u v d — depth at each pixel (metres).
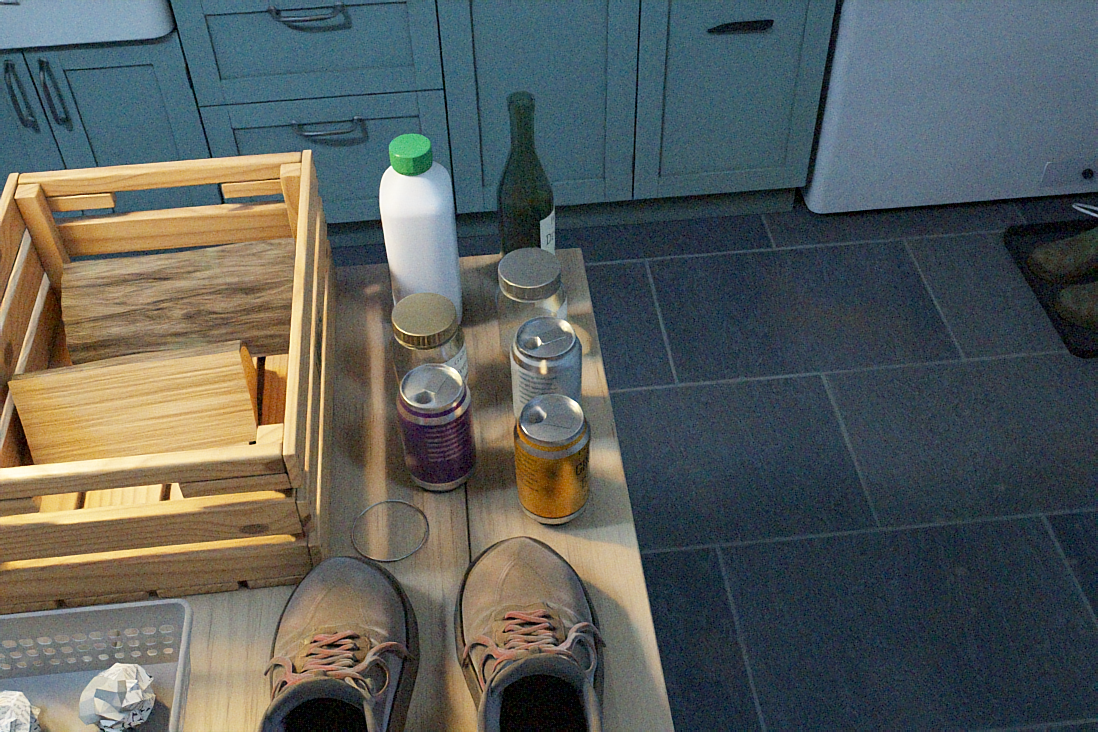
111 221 1.197
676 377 2.413
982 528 2.125
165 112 2.371
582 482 1.015
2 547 0.933
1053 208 2.782
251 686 0.942
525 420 0.988
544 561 0.946
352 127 2.392
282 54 2.306
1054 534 2.112
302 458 0.926
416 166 1.105
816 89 2.480
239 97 2.355
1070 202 2.797
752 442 2.282
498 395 1.166
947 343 2.465
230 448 0.897
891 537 2.114
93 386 1.062
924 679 1.911
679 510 2.167
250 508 0.933
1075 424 2.298
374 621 0.911
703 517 2.154
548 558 0.950
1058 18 2.412
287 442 0.900
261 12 2.240
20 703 0.890
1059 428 2.291
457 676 0.945
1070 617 1.989
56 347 1.211
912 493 2.184
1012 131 2.605
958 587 2.036
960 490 2.187
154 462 0.888
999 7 2.380
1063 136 2.629
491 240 2.741
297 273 1.042
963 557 2.080
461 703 0.928
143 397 1.077
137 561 0.966
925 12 2.371
